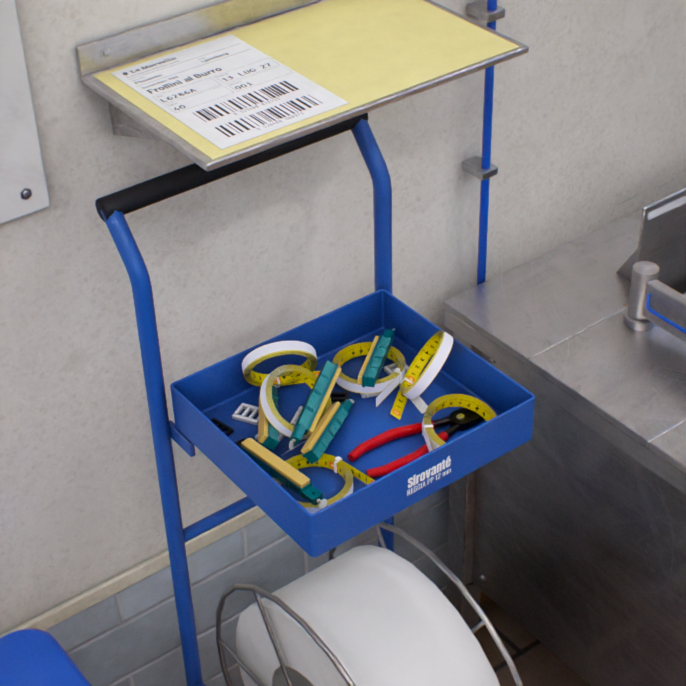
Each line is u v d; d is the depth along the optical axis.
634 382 1.740
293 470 1.449
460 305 1.884
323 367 1.558
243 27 1.518
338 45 1.475
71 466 1.684
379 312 1.687
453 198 1.878
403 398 1.585
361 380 1.558
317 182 1.711
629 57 1.965
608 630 1.921
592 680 2.004
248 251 1.695
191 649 1.779
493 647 2.335
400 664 1.637
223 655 1.905
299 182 1.693
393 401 1.587
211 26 1.500
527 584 2.049
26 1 1.360
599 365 1.769
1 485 1.630
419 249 1.884
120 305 1.612
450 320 1.897
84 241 1.538
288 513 1.398
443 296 1.962
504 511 2.024
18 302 1.523
